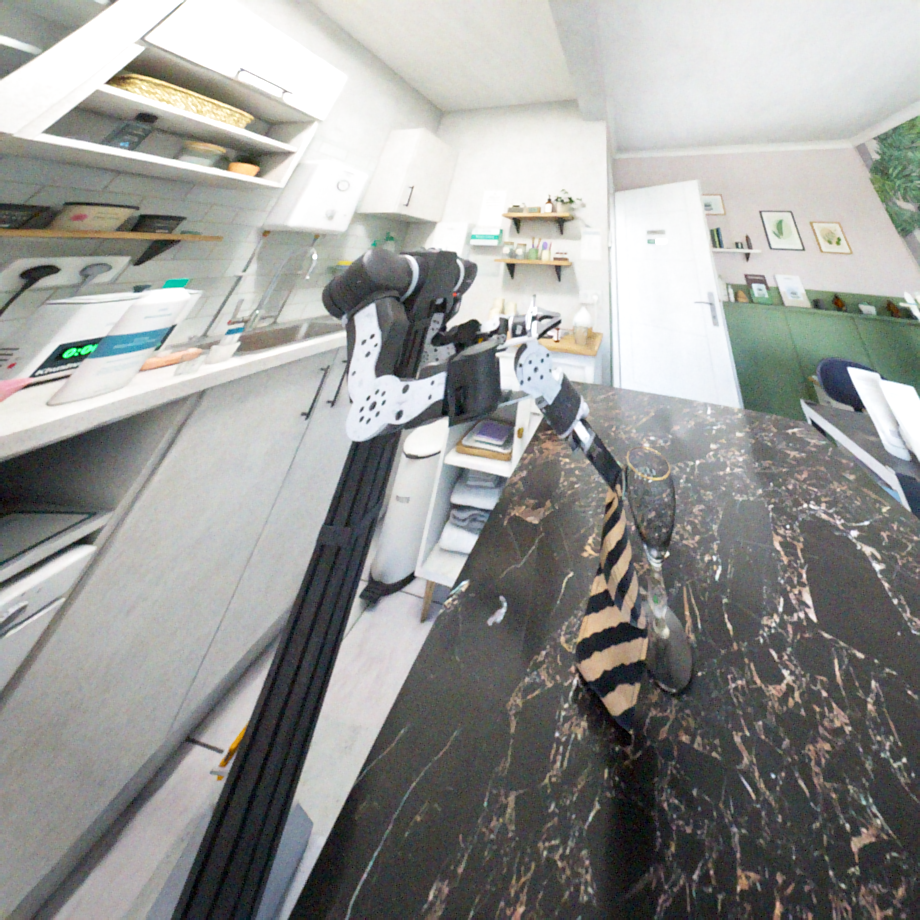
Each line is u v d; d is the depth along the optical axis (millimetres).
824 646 357
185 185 1097
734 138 2834
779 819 265
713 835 255
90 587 683
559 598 368
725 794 269
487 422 1327
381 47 1824
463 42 1743
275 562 951
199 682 837
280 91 1144
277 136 1283
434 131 2437
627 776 270
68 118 917
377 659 951
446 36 1705
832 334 2138
